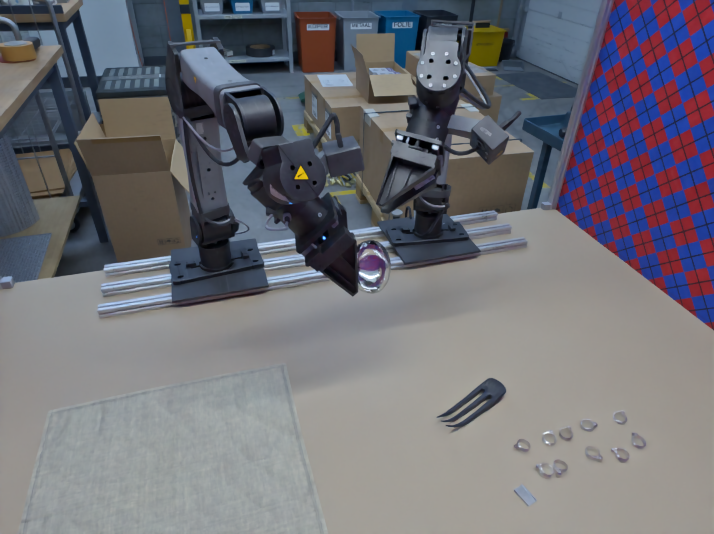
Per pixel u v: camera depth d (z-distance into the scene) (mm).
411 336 963
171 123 2355
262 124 645
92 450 741
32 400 814
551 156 3578
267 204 670
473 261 1179
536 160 3511
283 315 1002
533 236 1279
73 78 2768
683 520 680
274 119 651
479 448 764
